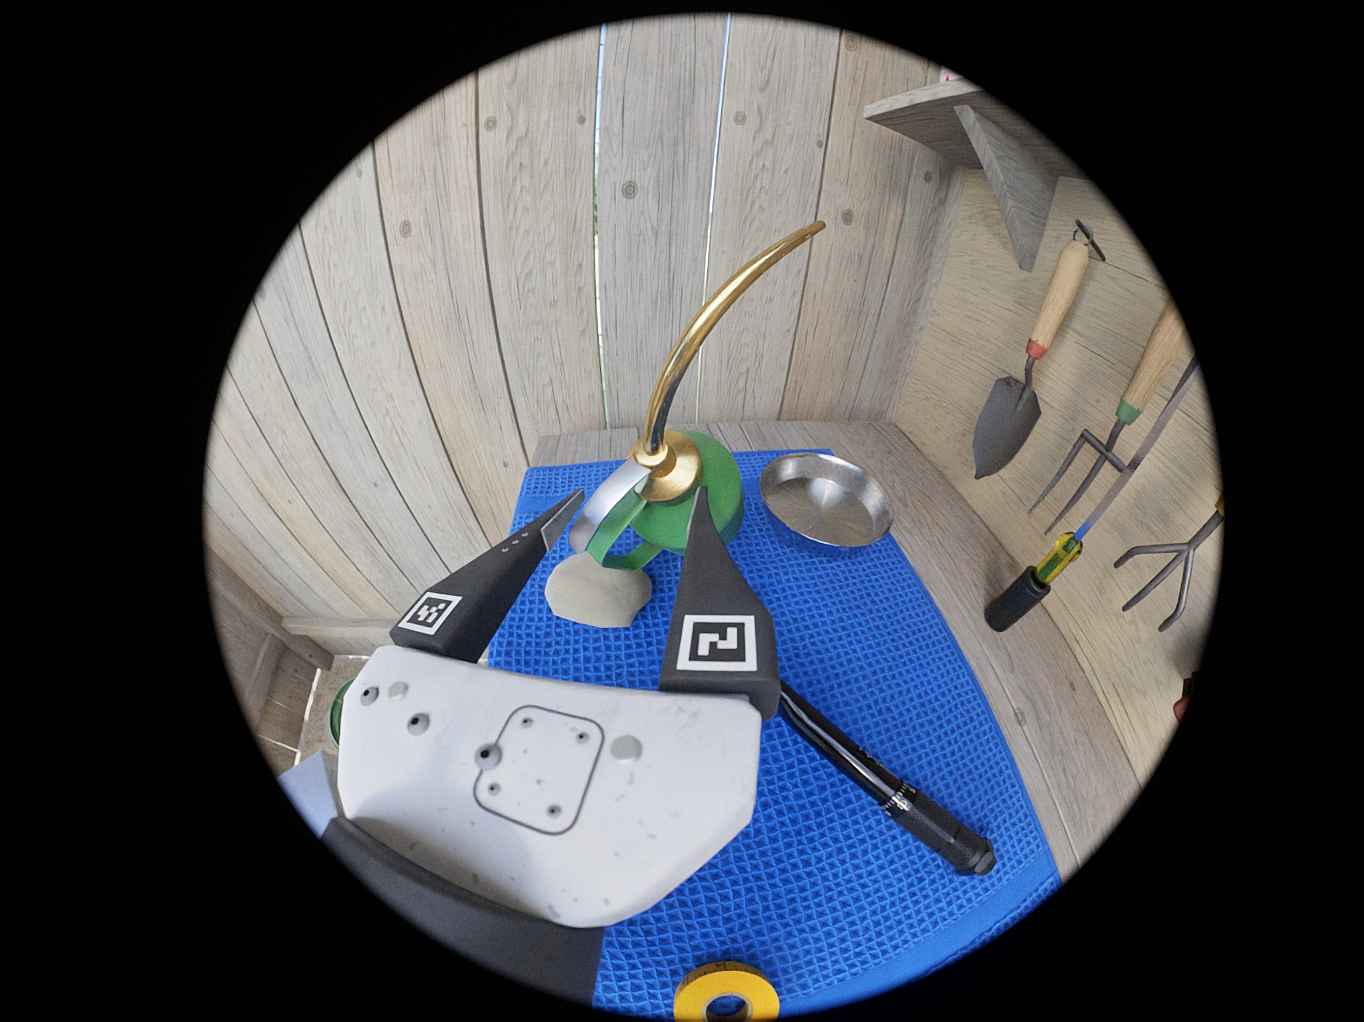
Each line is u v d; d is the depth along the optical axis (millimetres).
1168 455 158
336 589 640
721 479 203
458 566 692
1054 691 242
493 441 513
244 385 249
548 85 179
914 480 481
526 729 55
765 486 390
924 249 405
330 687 789
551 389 480
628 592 287
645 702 63
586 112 218
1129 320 166
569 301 396
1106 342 200
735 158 295
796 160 302
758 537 373
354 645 845
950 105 141
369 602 707
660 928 124
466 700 59
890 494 450
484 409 470
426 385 410
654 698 65
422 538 610
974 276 348
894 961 96
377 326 318
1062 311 202
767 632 84
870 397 608
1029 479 343
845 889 144
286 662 647
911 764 210
